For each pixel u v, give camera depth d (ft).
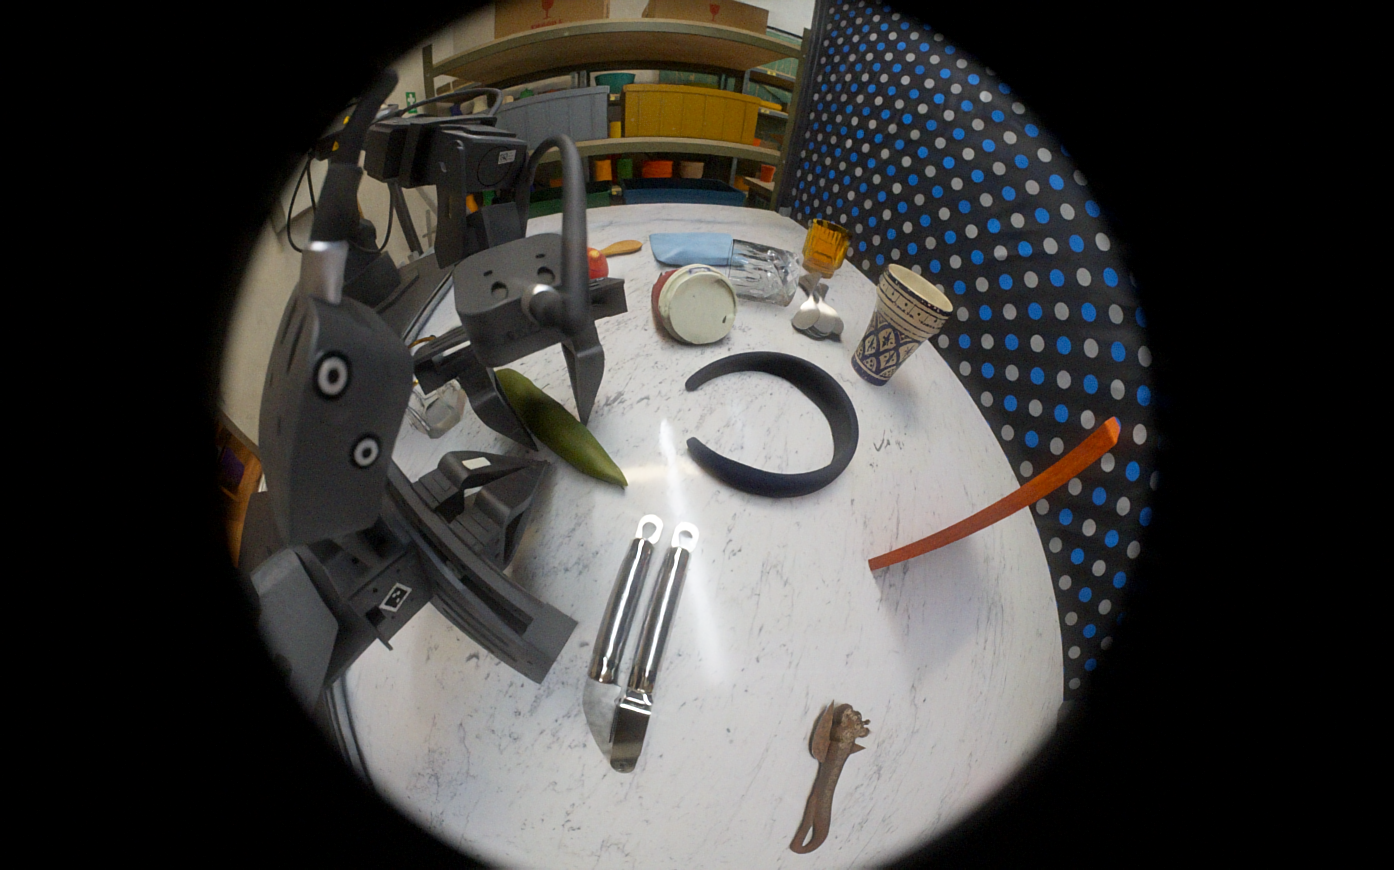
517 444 0.774
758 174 6.868
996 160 0.413
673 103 1.920
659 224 1.856
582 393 0.678
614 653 0.463
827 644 0.537
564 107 1.689
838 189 1.627
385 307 0.956
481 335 0.239
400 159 0.202
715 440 0.833
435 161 0.242
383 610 0.170
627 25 0.770
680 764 0.368
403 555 0.198
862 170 1.315
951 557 0.649
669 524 0.691
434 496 0.319
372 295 0.900
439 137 0.207
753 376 0.987
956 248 0.932
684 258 1.368
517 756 0.319
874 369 0.976
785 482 0.681
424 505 0.301
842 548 0.675
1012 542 0.659
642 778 0.338
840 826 0.202
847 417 0.785
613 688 0.434
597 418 0.845
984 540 0.674
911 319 0.721
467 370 0.470
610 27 0.758
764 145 5.826
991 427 0.988
